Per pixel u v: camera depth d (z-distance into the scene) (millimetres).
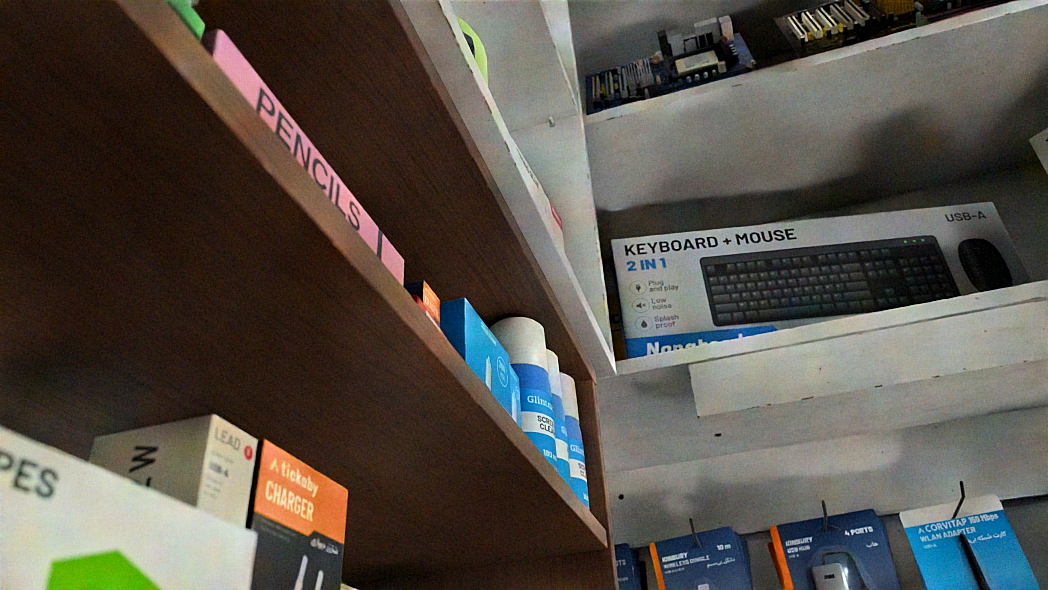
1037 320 714
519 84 958
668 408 897
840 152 1095
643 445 993
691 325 861
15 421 403
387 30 411
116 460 262
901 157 1111
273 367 368
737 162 1102
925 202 1163
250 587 259
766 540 968
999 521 823
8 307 313
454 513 577
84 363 355
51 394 379
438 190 523
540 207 586
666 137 1051
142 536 183
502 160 527
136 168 249
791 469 1004
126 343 342
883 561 833
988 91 1009
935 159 1118
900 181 1157
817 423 960
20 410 393
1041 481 909
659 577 887
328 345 352
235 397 393
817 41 1054
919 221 907
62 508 164
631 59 1397
